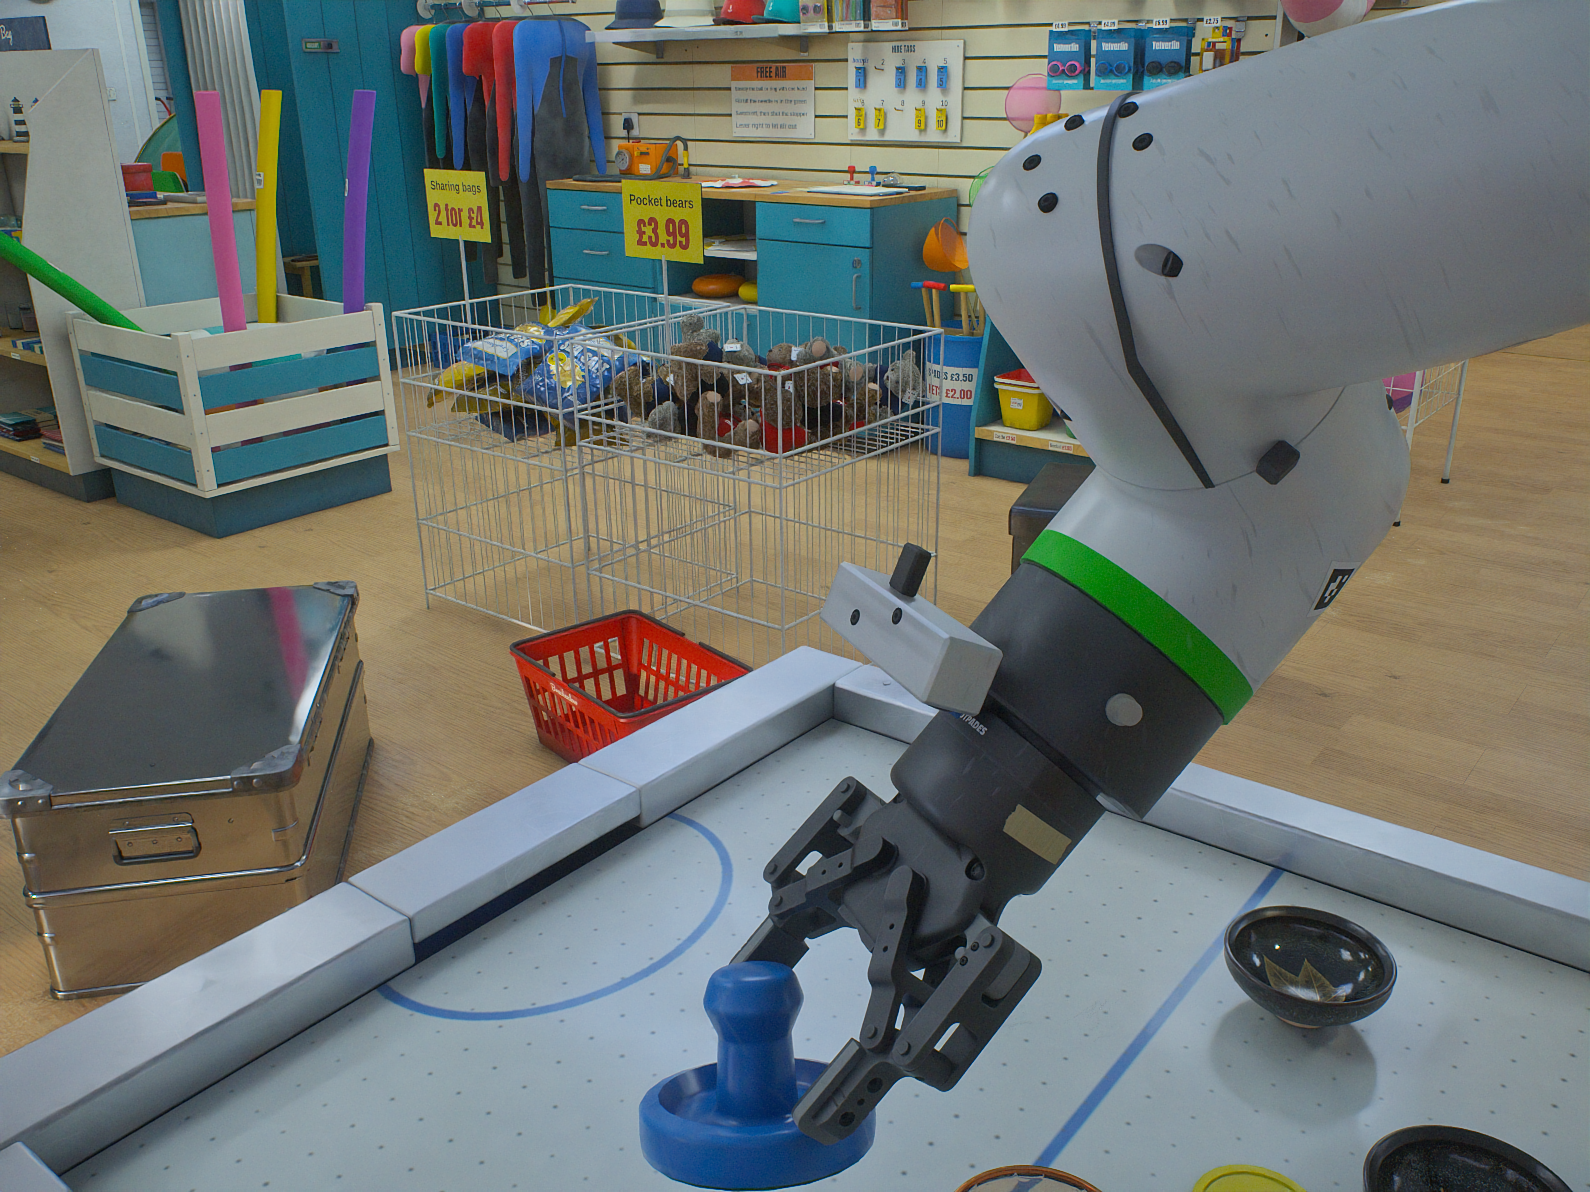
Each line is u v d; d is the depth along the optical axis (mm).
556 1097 725
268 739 2026
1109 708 481
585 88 5647
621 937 860
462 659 3165
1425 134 348
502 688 3013
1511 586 3565
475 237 2928
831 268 4631
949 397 4726
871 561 3785
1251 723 2824
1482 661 3112
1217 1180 662
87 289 4048
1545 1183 617
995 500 4321
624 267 5241
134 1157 687
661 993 807
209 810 1939
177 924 1994
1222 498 465
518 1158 684
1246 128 375
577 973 825
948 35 4724
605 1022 782
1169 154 387
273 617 2487
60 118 4048
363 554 3872
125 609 3481
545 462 4788
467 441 5075
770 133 5312
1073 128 417
